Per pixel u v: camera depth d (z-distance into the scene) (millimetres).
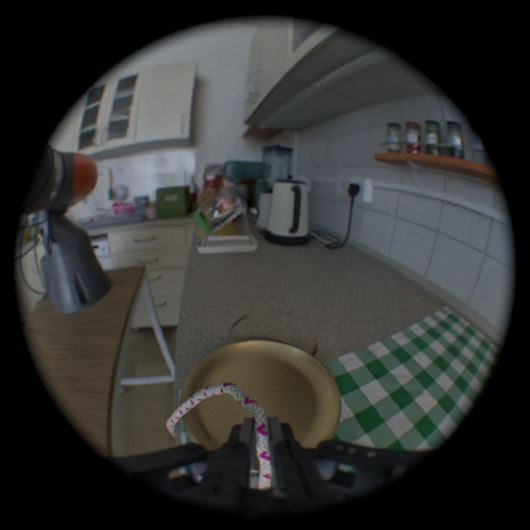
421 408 141
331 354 245
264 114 742
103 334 333
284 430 89
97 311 399
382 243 572
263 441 91
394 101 372
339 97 473
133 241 1072
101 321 369
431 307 339
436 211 364
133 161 1291
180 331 272
